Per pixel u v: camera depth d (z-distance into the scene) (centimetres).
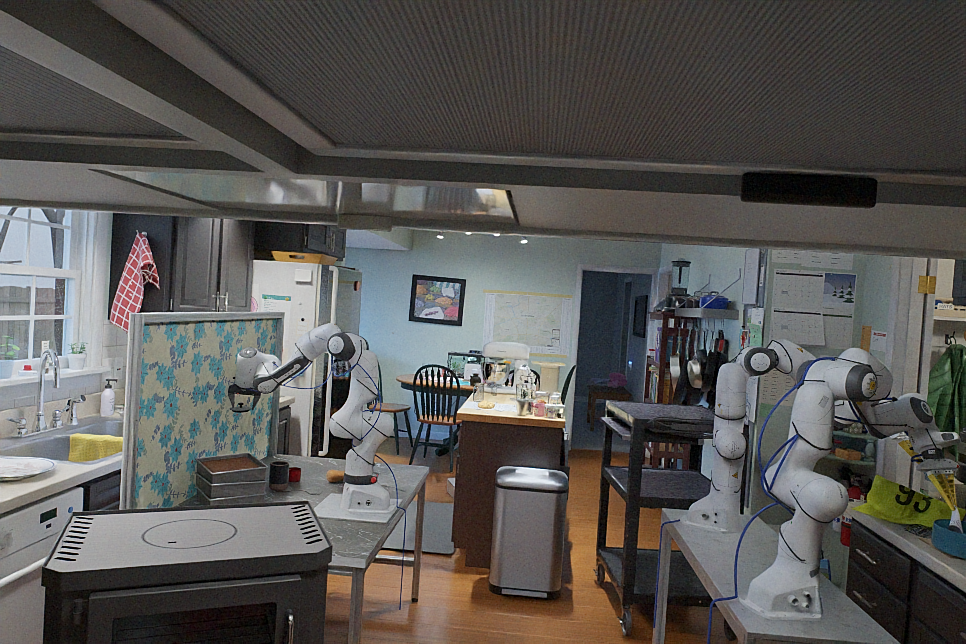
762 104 16.7
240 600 150.3
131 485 234.1
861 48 13.0
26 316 294.6
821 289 392.6
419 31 13.6
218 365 299.2
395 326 791.1
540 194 26.7
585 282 1199.4
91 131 24.6
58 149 26.4
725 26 12.4
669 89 16.1
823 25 12.1
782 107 16.8
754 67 14.3
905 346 352.9
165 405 258.1
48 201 40.1
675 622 354.7
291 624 150.6
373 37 14.0
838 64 13.9
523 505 371.9
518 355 508.9
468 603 361.5
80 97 20.1
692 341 554.7
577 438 851.7
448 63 15.3
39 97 20.4
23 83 19.0
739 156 22.1
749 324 415.1
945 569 194.0
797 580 189.8
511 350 509.0
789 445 195.2
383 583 379.9
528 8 12.2
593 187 24.7
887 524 231.5
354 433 274.8
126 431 233.3
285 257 437.0
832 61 13.7
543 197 27.4
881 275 372.3
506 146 23.6
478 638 324.2
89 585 141.0
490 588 377.2
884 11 11.4
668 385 563.6
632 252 766.6
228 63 15.8
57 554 150.3
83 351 328.5
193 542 162.6
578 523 510.1
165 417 258.6
